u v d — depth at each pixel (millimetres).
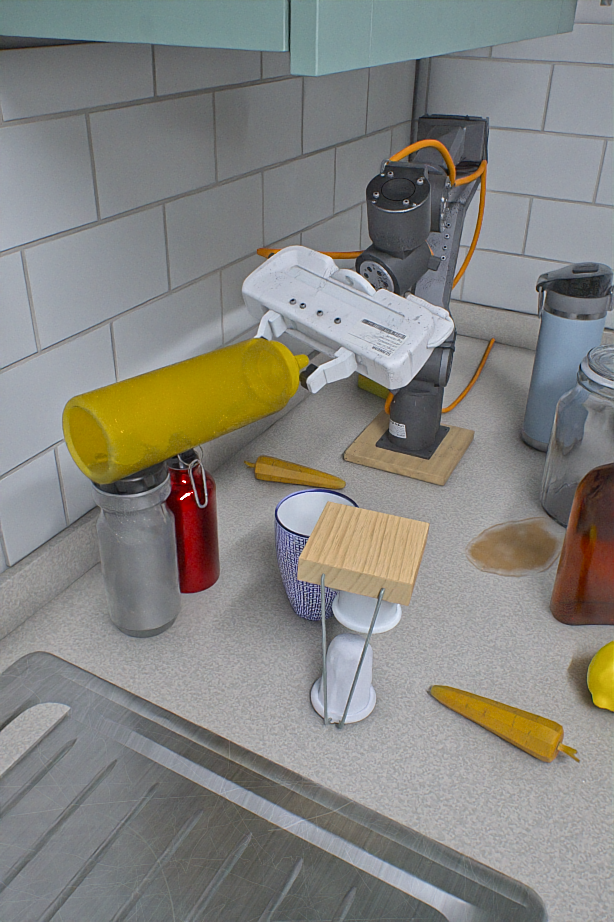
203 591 861
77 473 844
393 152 1332
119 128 766
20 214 689
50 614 827
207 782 659
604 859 604
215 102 884
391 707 728
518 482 1058
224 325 1019
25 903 573
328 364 707
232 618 826
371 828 621
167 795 651
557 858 604
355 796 648
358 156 1224
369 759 679
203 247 935
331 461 1097
